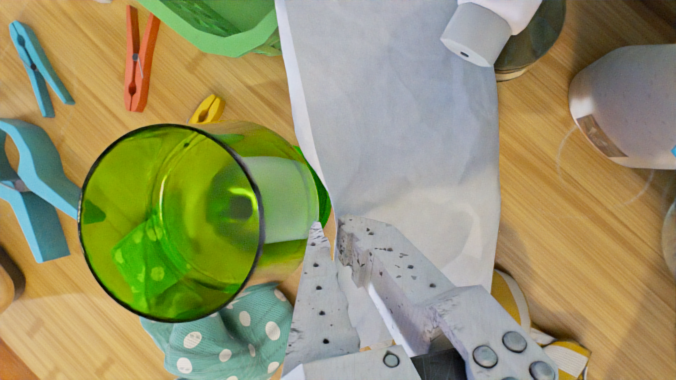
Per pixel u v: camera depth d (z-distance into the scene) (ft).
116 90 1.279
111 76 1.279
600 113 0.920
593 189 1.108
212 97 1.200
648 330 1.102
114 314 1.308
